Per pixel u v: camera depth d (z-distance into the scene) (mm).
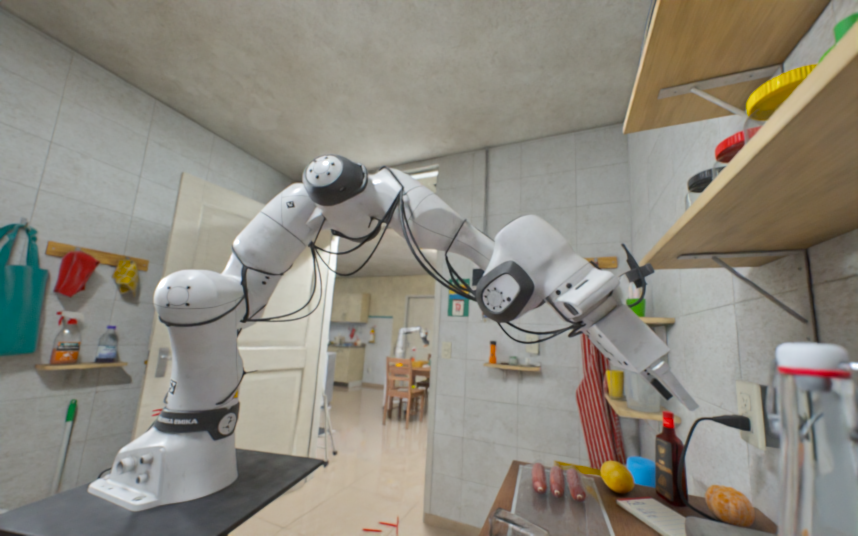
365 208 622
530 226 467
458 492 1968
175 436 524
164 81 1791
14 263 1437
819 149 254
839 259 436
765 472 603
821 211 363
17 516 448
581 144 2013
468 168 2300
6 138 1419
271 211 608
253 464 657
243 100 1910
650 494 661
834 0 440
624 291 448
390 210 576
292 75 1702
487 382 2005
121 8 1384
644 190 1508
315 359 2515
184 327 508
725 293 749
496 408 1959
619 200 1875
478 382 2027
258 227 599
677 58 545
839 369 150
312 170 558
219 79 1756
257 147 2402
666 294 1190
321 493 2313
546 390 1866
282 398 2260
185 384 538
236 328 584
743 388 593
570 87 1687
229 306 552
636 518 566
